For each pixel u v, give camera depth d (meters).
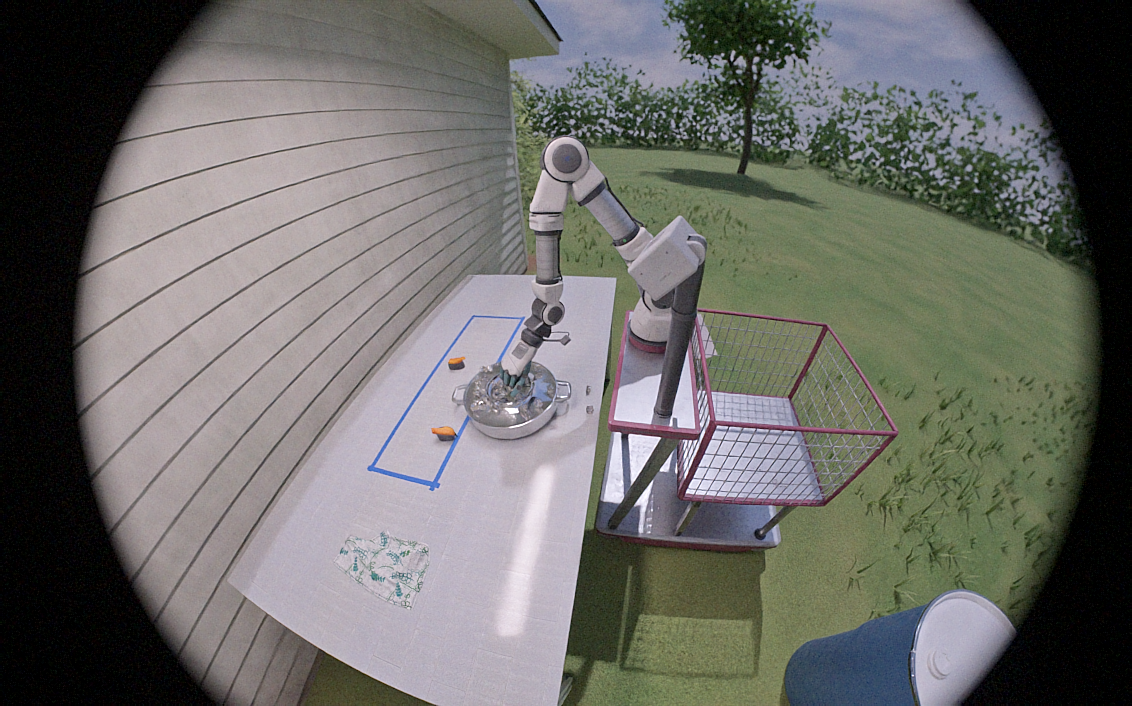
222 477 0.537
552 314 0.782
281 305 0.749
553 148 0.580
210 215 0.485
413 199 1.395
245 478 0.605
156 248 0.363
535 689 0.373
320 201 0.844
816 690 0.534
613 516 1.082
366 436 0.813
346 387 1.061
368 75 0.890
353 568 0.510
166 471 0.388
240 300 0.611
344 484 0.679
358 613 0.439
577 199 0.663
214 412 0.537
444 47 1.316
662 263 0.442
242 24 0.376
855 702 0.385
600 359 1.095
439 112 1.452
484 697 0.355
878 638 0.447
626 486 1.288
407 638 0.420
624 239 0.729
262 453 0.675
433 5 1.077
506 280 1.641
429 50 1.198
